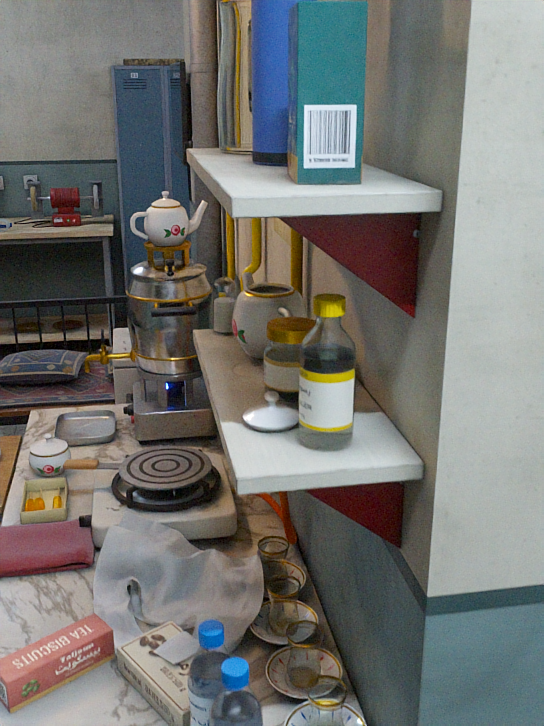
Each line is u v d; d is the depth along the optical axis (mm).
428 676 898
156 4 5128
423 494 853
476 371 781
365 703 1143
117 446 1985
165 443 2000
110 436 2000
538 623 901
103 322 5479
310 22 738
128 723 1135
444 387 781
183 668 1175
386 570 1003
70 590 1429
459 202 721
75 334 5226
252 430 917
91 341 5602
